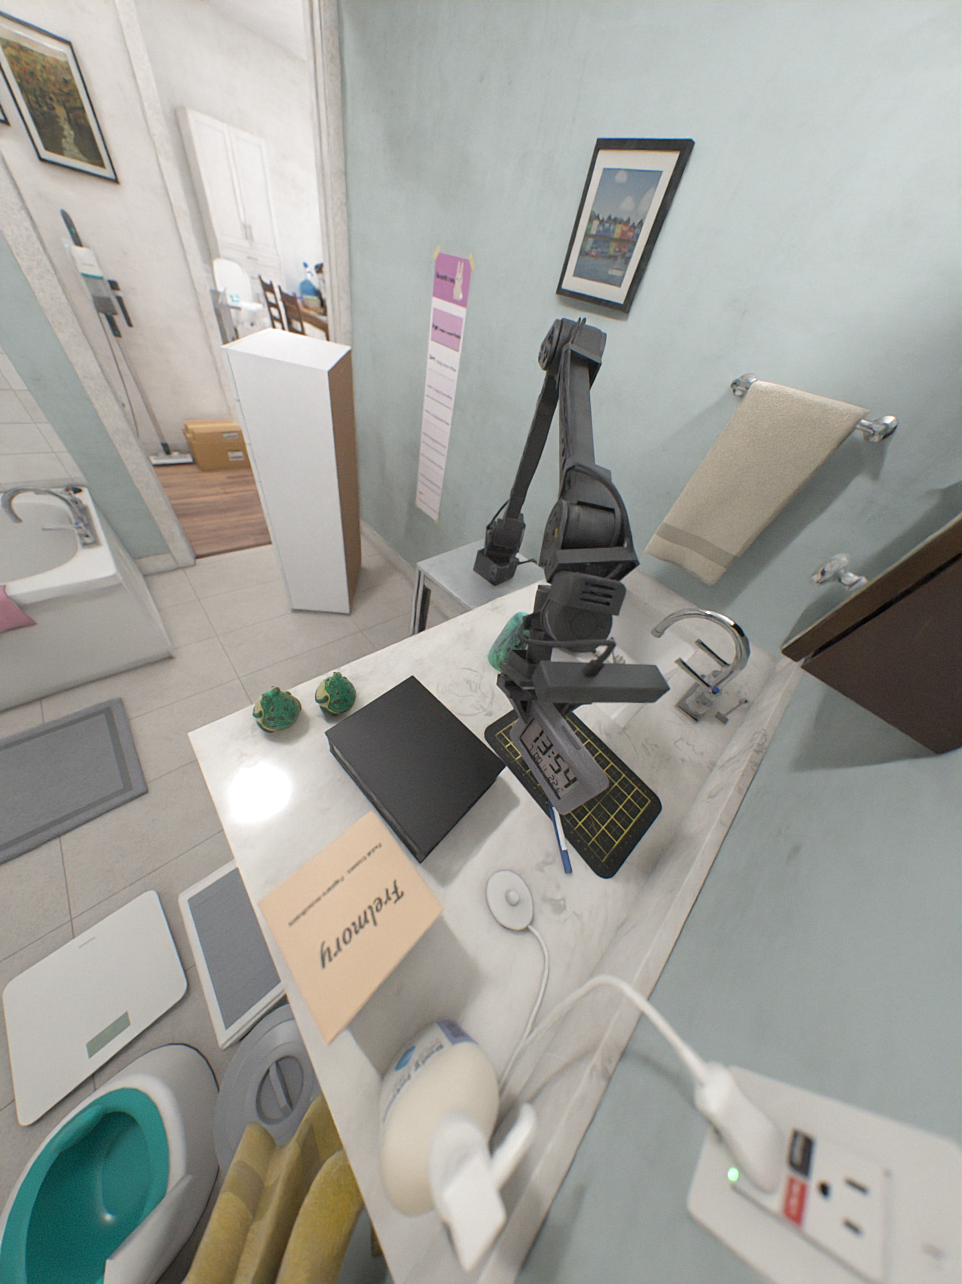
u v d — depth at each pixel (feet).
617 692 0.980
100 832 3.415
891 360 1.922
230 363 3.406
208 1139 2.289
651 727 2.089
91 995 2.678
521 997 1.170
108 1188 2.166
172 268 6.753
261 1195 1.022
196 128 12.078
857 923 0.724
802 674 2.284
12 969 2.738
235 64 12.498
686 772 1.919
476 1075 0.725
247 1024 2.520
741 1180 0.527
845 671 0.975
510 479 4.218
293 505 4.509
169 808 3.661
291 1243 0.787
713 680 2.196
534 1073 1.043
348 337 5.422
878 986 0.609
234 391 3.559
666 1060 0.814
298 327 17.370
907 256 1.770
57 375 3.945
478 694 1.999
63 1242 1.968
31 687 3.934
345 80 3.796
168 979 2.810
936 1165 0.410
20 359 3.725
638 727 2.069
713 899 1.150
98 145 5.496
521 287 3.251
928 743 0.906
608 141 2.378
